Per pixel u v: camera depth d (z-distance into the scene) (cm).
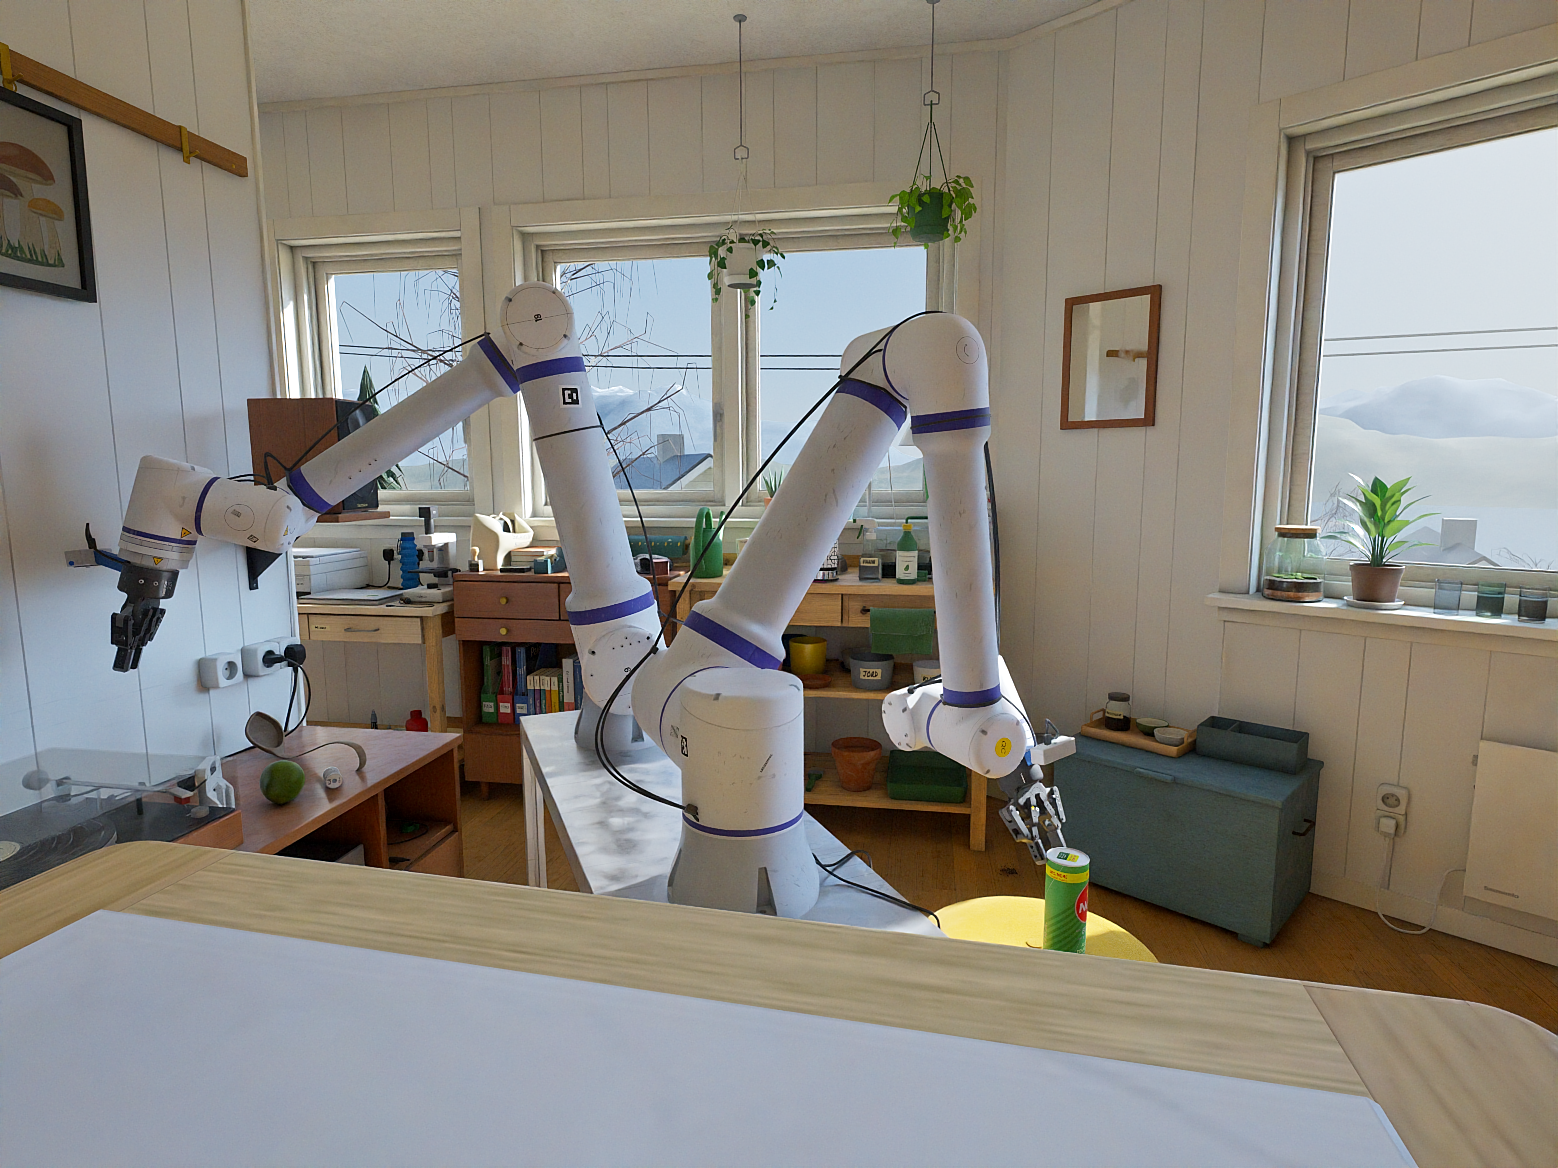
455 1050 32.9
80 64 146.7
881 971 39.8
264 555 184.8
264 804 151.1
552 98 311.1
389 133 323.4
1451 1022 35.9
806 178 299.5
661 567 288.8
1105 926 150.9
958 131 289.0
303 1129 29.0
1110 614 277.3
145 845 53.5
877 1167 27.3
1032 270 284.8
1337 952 212.9
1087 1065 31.9
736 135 301.7
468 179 320.4
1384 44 213.4
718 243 268.2
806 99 296.1
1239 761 232.9
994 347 296.1
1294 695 241.7
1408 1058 33.8
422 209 325.1
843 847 124.7
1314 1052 34.1
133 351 157.5
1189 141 247.1
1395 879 228.8
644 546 316.4
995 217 290.6
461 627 299.5
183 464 134.6
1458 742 216.4
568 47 286.2
